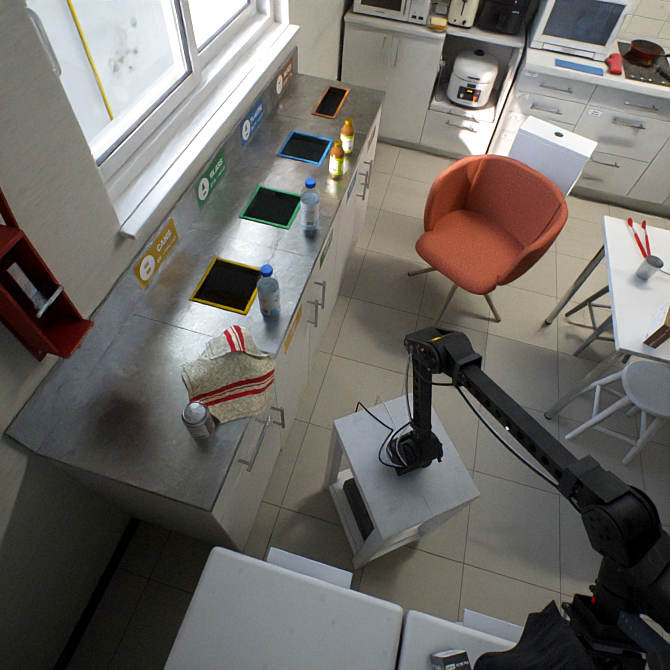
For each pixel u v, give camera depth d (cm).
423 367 99.3
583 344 240.1
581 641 59.0
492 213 238.5
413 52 289.9
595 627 58.5
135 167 134.0
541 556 186.5
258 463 155.8
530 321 258.8
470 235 230.1
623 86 258.0
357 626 94.4
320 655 91.1
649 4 273.9
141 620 164.9
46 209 96.5
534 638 80.3
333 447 148.1
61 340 102.5
